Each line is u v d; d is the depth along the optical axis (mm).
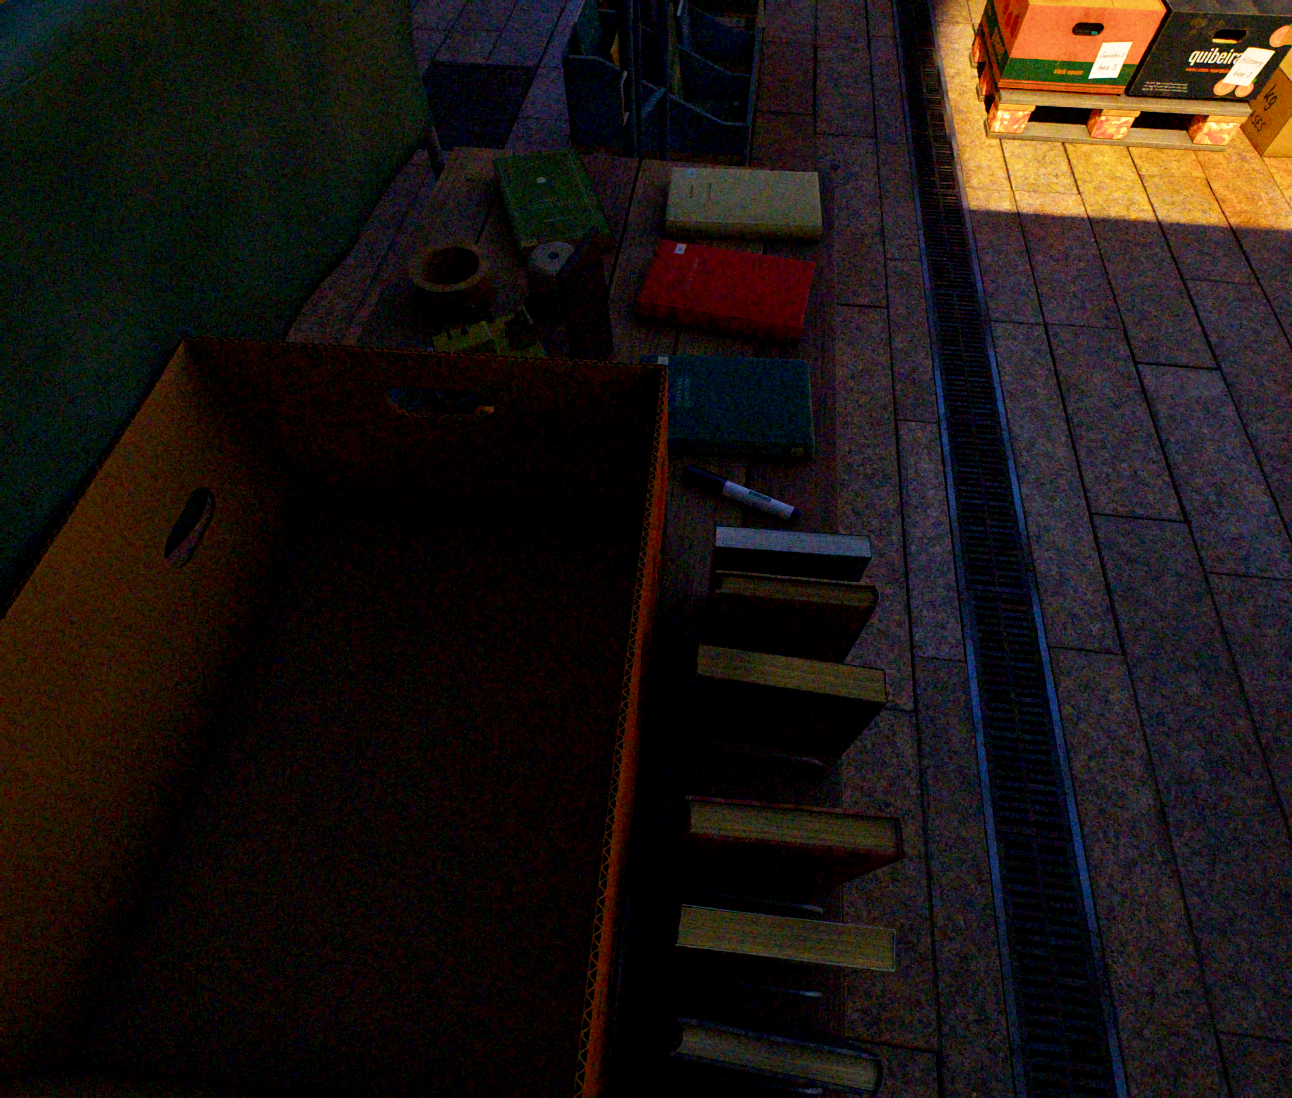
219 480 609
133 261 524
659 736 633
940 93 2649
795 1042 365
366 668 659
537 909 551
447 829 583
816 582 481
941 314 2002
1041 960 1251
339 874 565
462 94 2676
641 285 962
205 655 608
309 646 671
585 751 616
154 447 533
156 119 528
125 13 489
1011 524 1623
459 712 636
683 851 440
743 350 893
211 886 561
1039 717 1383
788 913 547
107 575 500
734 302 897
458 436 634
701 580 717
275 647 671
